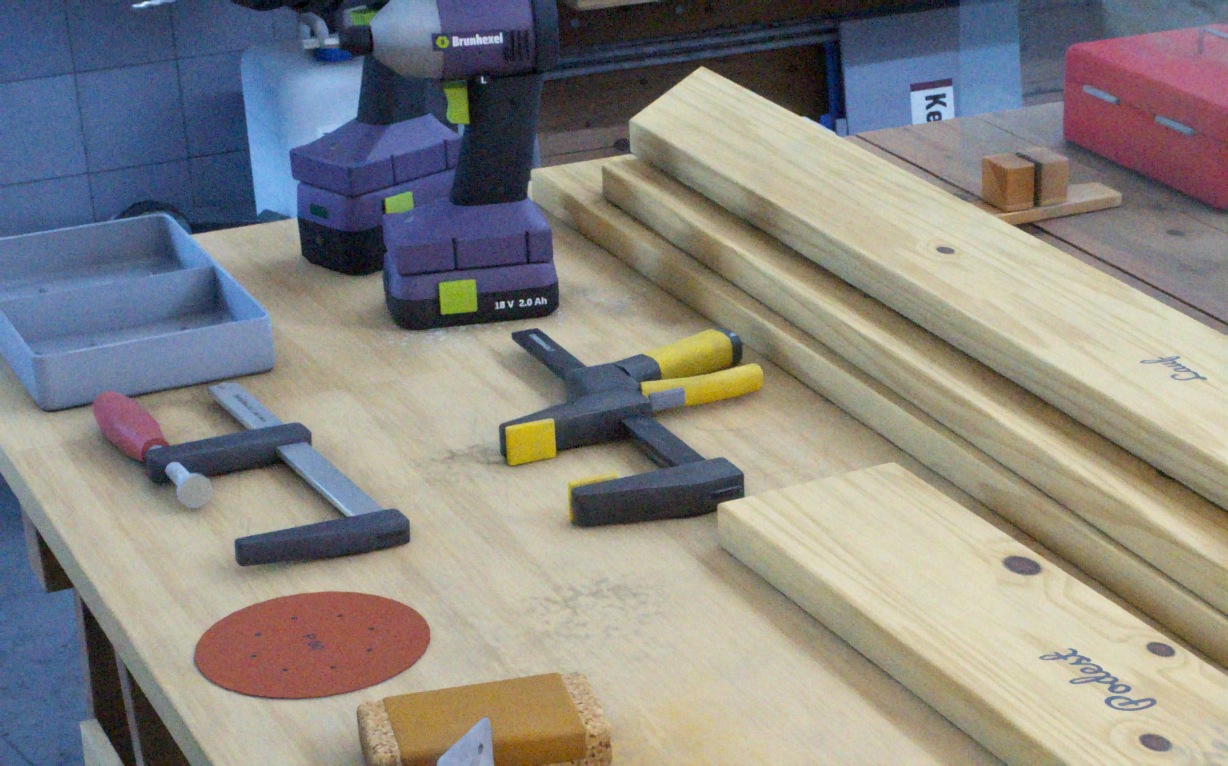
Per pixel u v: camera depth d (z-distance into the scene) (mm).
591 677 1337
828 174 1846
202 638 1372
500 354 1750
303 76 3484
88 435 1624
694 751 1268
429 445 1610
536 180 2032
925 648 1309
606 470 1576
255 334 1702
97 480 1561
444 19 1702
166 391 1690
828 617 1382
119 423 1580
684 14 4079
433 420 1646
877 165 1865
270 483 1558
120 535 1491
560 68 3899
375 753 1215
